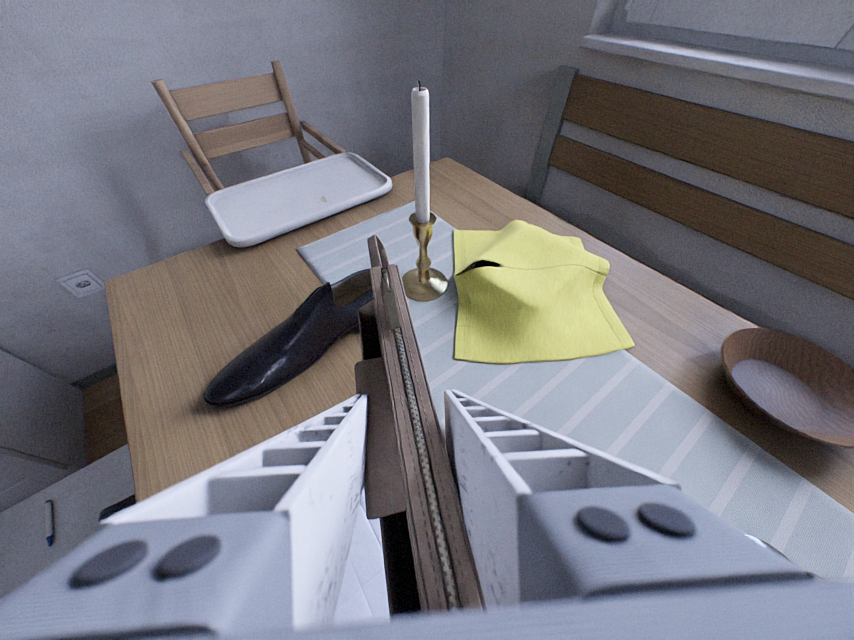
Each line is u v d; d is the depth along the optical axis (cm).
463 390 44.0
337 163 85.5
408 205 74.4
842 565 31.7
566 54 95.7
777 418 40.7
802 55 68.7
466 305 53.3
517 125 120.3
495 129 129.2
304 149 104.8
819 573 31.3
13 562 55.8
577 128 103.3
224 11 87.6
